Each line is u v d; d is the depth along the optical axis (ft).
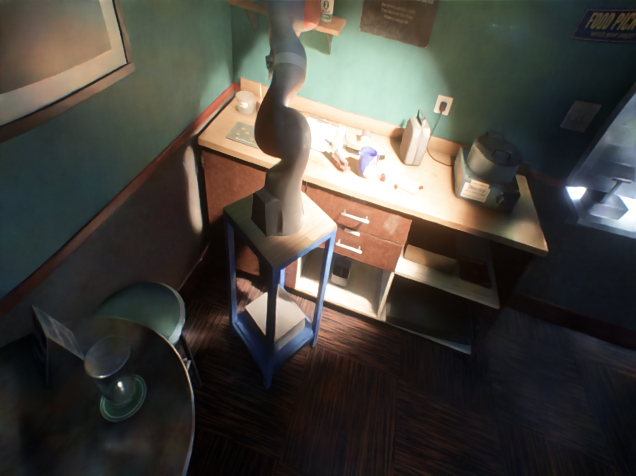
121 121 4.678
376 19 6.303
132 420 2.764
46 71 3.588
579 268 7.868
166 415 2.817
